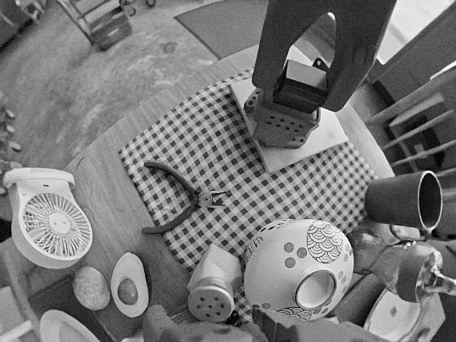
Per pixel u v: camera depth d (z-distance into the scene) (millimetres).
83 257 193
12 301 664
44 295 165
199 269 143
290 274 113
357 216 212
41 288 172
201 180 220
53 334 140
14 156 979
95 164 223
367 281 185
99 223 206
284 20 60
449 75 161
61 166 970
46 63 1215
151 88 1089
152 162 215
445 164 770
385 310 167
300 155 213
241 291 192
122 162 223
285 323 56
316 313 107
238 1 1331
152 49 1172
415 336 154
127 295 145
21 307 684
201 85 249
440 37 443
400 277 89
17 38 1452
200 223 210
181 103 241
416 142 820
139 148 227
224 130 234
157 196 215
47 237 133
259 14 1280
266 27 67
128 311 145
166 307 185
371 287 182
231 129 234
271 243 127
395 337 145
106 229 205
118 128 234
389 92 1024
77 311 166
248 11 1287
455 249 313
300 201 216
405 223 141
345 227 209
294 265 115
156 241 204
